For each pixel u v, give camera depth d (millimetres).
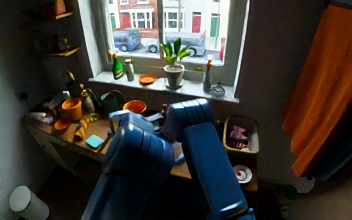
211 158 330
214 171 315
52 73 1382
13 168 1126
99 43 1201
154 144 260
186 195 954
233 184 300
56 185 1470
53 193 1392
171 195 1014
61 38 1018
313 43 536
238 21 845
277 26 683
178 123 370
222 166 321
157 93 1138
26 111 1254
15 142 1155
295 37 677
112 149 248
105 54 1247
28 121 1148
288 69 784
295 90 702
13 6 882
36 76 1307
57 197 1364
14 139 1143
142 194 241
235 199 283
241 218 257
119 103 1327
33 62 1242
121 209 221
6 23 878
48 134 1068
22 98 1158
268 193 1309
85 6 968
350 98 318
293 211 1184
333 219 988
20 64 1114
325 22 443
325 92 462
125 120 345
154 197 1123
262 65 827
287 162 1167
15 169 1147
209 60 897
